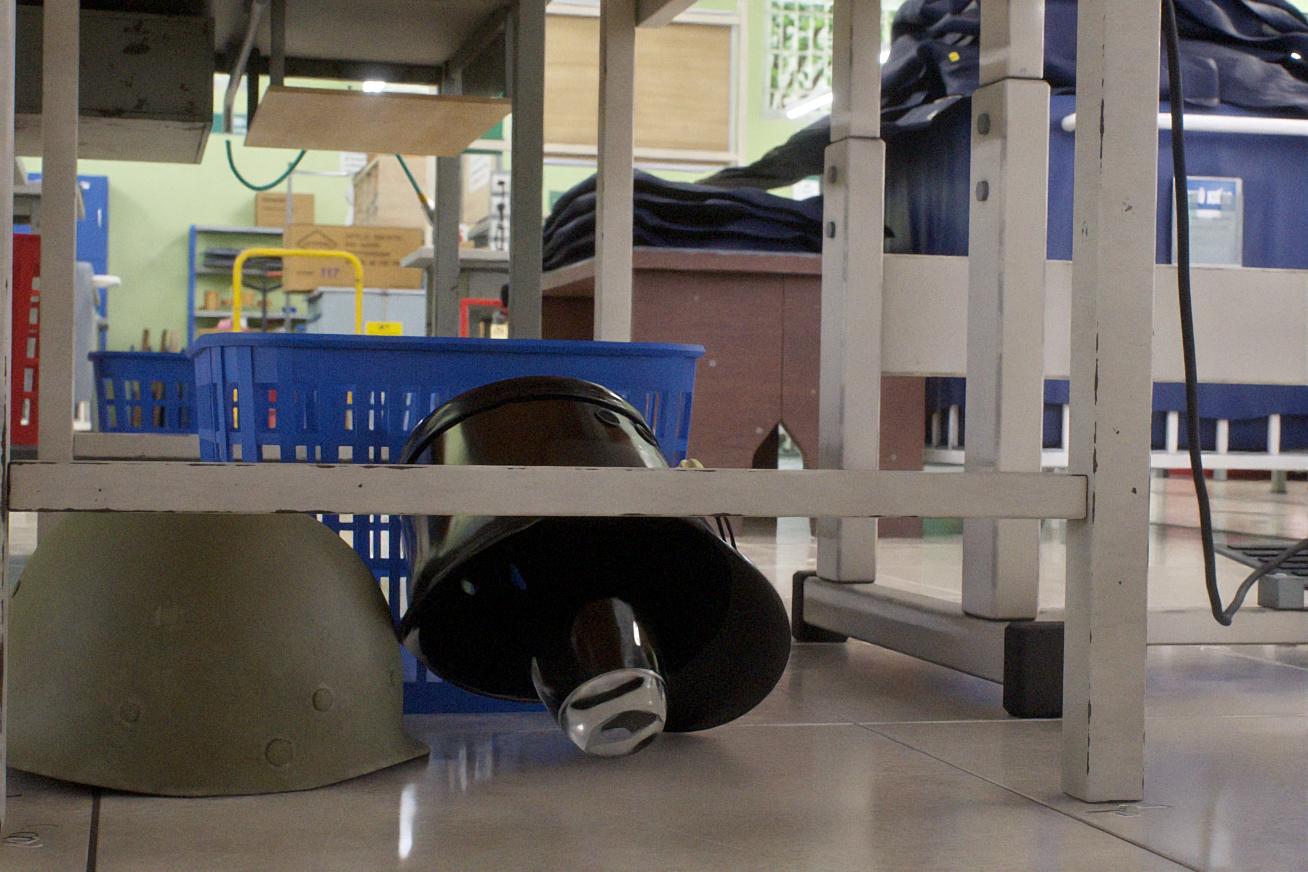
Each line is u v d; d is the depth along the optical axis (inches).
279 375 55.86
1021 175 60.97
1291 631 70.53
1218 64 151.79
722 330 146.67
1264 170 150.23
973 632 62.10
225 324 556.99
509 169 613.73
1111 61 45.42
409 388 76.33
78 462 40.63
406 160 421.90
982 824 43.18
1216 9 155.07
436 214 122.40
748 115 630.92
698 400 146.36
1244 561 74.73
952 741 54.36
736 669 54.09
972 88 155.87
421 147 116.69
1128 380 45.68
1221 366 78.86
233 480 41.29
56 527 47.32
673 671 54.58
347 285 379.69
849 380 74.35
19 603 46.41
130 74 101.27
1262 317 79.23
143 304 589.45
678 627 55.08
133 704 44.68
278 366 55.83
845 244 74.29
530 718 57.10
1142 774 45.98
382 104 100.74
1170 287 78.28
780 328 147.69
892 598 69.06
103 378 105.82
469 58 113.03
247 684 45.19
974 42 165.15
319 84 599.94
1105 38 45.39
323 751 46.07
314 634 46.18
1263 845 41.53
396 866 38.12
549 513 42.86
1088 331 45.86
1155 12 45.64
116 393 105.56
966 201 149.53
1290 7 161.18
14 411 103.09
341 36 112.88
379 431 75.98
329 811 43.26
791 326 147.88
